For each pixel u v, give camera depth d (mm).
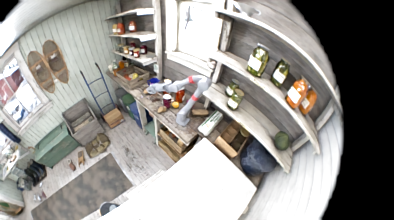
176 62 1077
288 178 345
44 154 1323
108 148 1866
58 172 1602
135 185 1520
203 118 1015
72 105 1641
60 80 1193
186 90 1237
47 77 1015
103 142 1830
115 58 1616
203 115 1008
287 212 177
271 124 551
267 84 355
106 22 1056
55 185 1454
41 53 744
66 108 1586
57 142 1438
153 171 1628
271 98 508
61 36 798
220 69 678
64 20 646
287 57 244
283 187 344
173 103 1066
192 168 716
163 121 1027
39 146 1404
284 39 124
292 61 225
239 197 559
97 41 1213
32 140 1317
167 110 1085
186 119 984
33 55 663
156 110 1092
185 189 643
